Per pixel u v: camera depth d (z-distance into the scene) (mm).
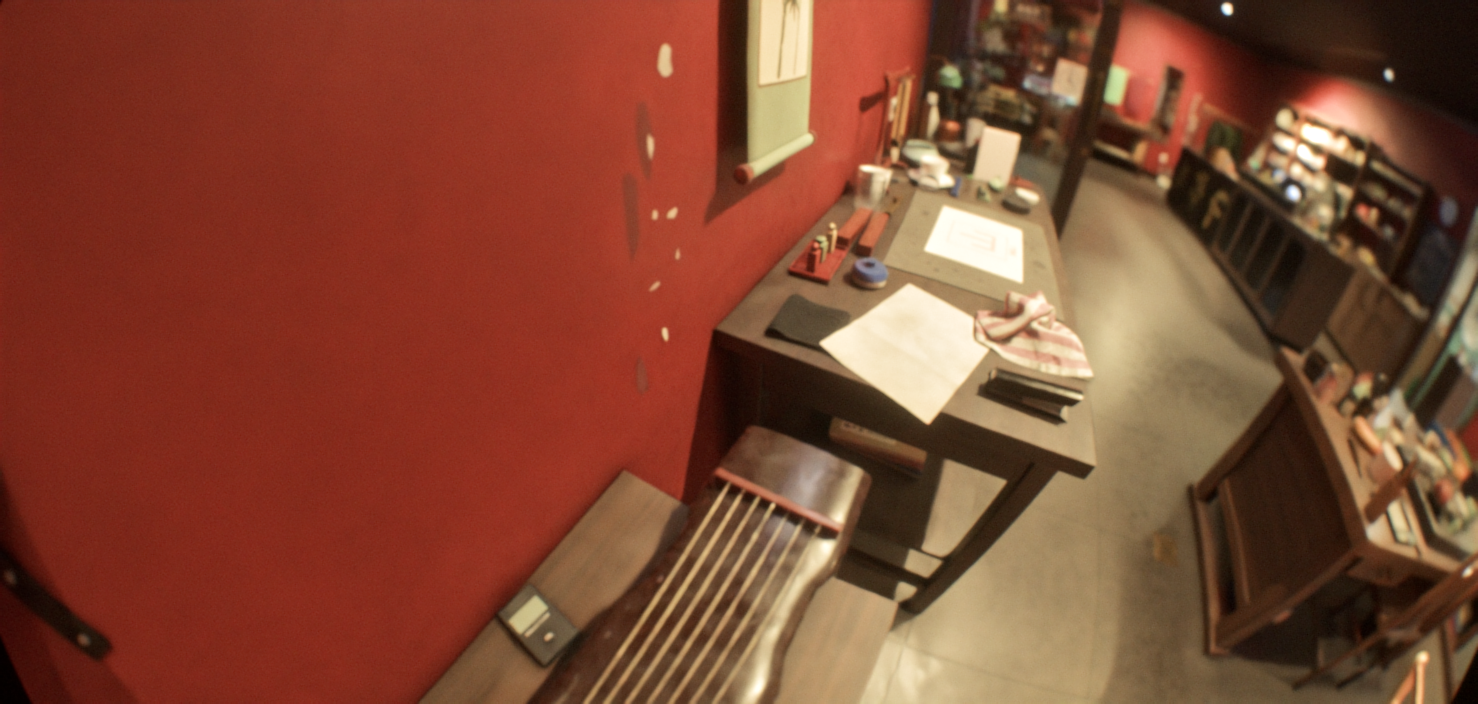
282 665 175
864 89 1140
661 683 338
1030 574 1070
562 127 347
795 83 629
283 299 182
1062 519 1205
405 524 299
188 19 76
